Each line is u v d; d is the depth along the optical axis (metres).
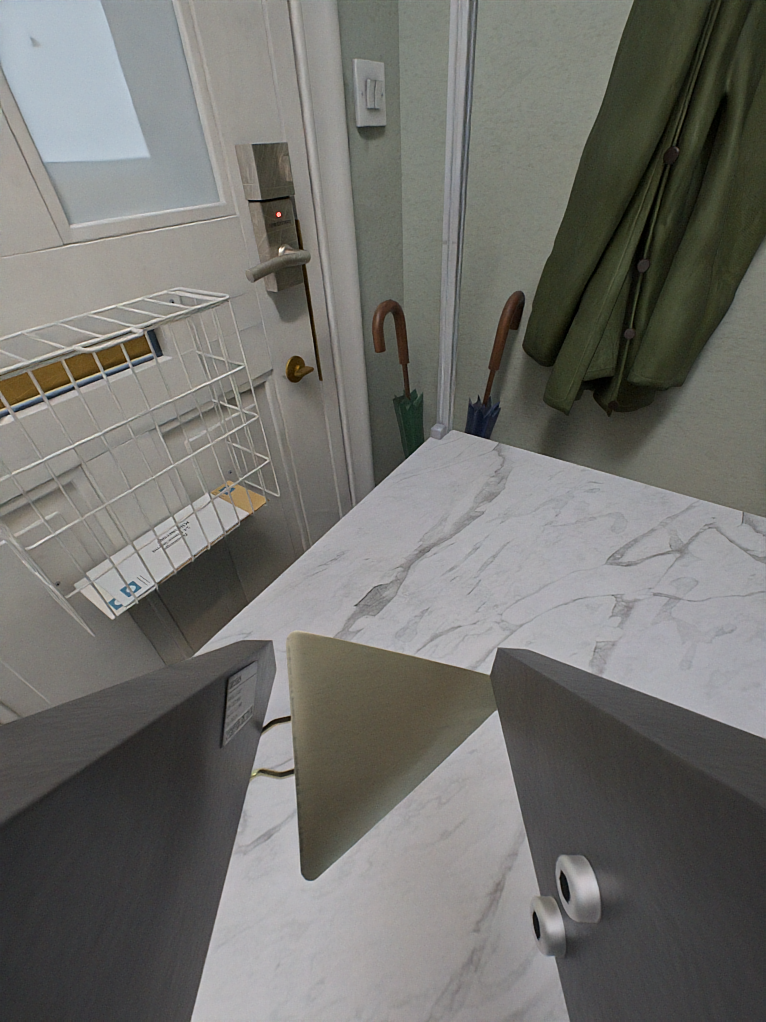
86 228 0.498
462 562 0.476
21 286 0.464
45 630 0.613
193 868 0.053
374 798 0.078
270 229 0.660
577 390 0.760
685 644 0.387
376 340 0.824
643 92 0.517
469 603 0.434
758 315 0.703
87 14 0.451
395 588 0.453
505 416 1.072
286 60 0.619
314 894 0.270
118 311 0.550
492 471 0.604
